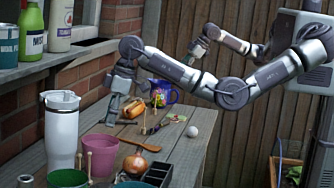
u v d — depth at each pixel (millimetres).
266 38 2381
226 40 1831
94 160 1070
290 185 2228
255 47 1897
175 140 1472
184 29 2419
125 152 1295
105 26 1911
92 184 1049
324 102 1452
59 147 966
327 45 1150
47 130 961
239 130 2522
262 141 2521
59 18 1060
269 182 2153
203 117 1799
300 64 1143
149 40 2417
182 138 1503
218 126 2534
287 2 2323
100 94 1869
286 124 2488
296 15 1268
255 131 2515
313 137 1529
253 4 2353
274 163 2440
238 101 1111
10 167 1046
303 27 1261
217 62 2439
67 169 916
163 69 1092
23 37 903
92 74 1725
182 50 2448
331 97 1428
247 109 2491
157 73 1124
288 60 1148
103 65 1849
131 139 1415
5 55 796
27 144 1219
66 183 923
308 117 2459
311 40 1150
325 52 1150
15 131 1133
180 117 1719
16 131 1139
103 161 1076
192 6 2388
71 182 925
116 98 1079
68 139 974
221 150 2561
